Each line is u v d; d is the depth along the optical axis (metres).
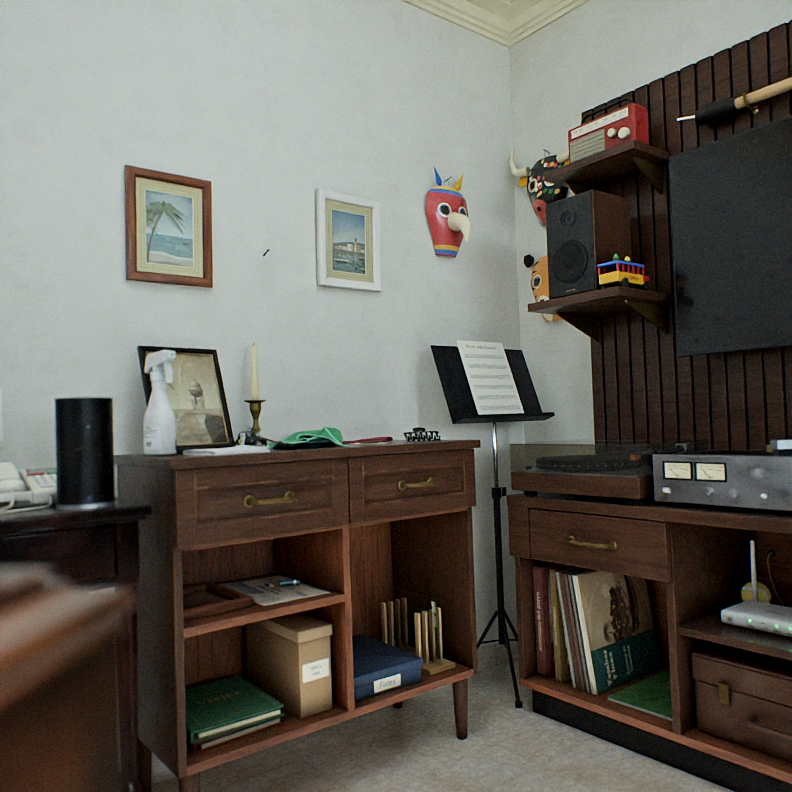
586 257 1.982
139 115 1.757
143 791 1.631
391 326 2.223
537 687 1.991
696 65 2.030
